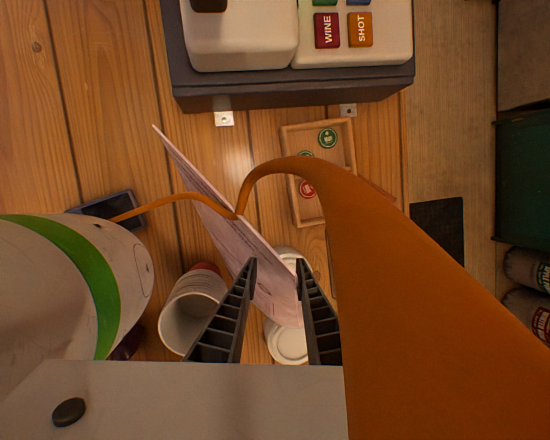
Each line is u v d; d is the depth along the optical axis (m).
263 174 0.130
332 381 0.075
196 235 0.514
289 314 0.282
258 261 0.207
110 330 0.186
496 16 1.558
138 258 0.253
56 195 0.471
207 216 0.251
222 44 0.323
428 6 1.493
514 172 1.506
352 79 0.425
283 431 0.062
